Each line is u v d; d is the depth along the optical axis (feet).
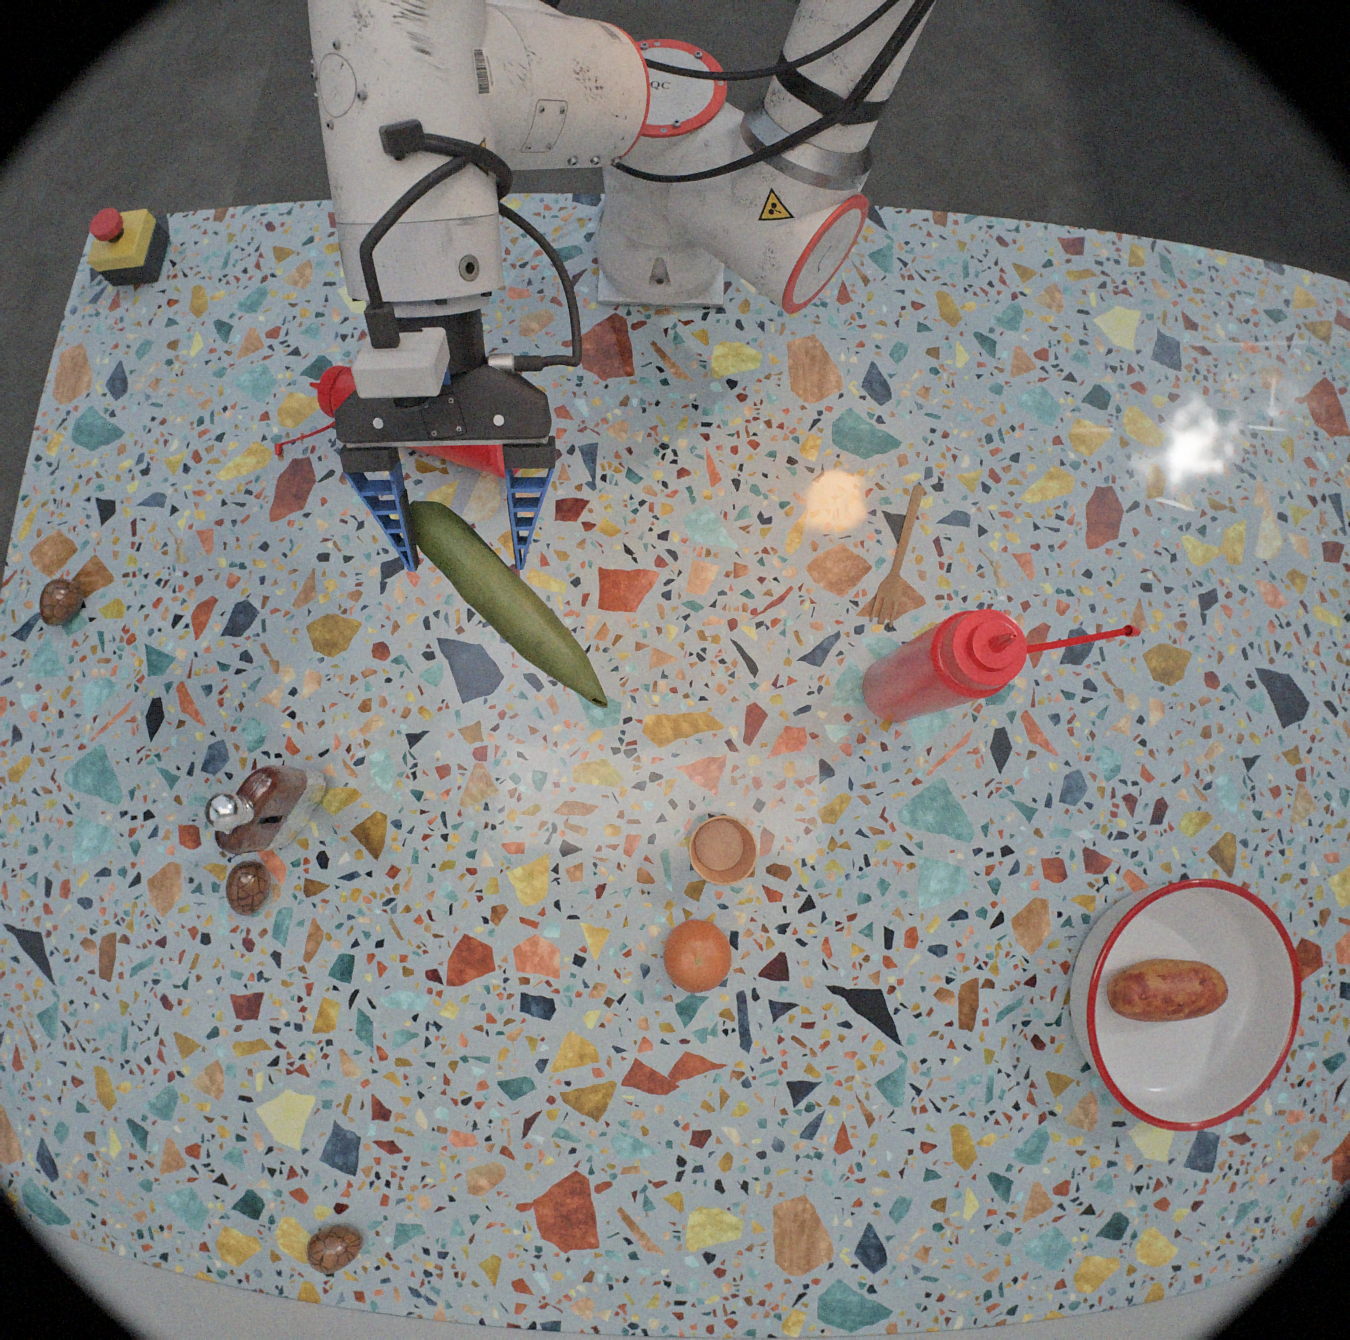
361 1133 2.206
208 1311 1.953
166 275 2.650
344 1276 2.134
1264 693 2.426
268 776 2.017
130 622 2.444
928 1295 2.136
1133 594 2.474
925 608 2.462
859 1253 2.159
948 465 2.538
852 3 1.455
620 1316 2.126
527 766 2.380
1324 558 2.502
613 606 2.459
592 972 2.287
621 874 2.332
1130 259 2.676
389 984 2.277
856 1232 2.169
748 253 2.012
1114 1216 2.169
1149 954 2.292
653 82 1.935
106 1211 2.142
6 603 2.454
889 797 2.371
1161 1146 2.202
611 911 2.315
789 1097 2.234
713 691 2.418
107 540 2.488
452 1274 2.142
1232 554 2.500
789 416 2.561
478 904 2.316
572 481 2.522
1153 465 2.546
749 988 2.282
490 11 0.988
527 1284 2.140
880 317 2.621
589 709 2.408
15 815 2.342
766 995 2.280
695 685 2.421
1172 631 2.456
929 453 2.544
